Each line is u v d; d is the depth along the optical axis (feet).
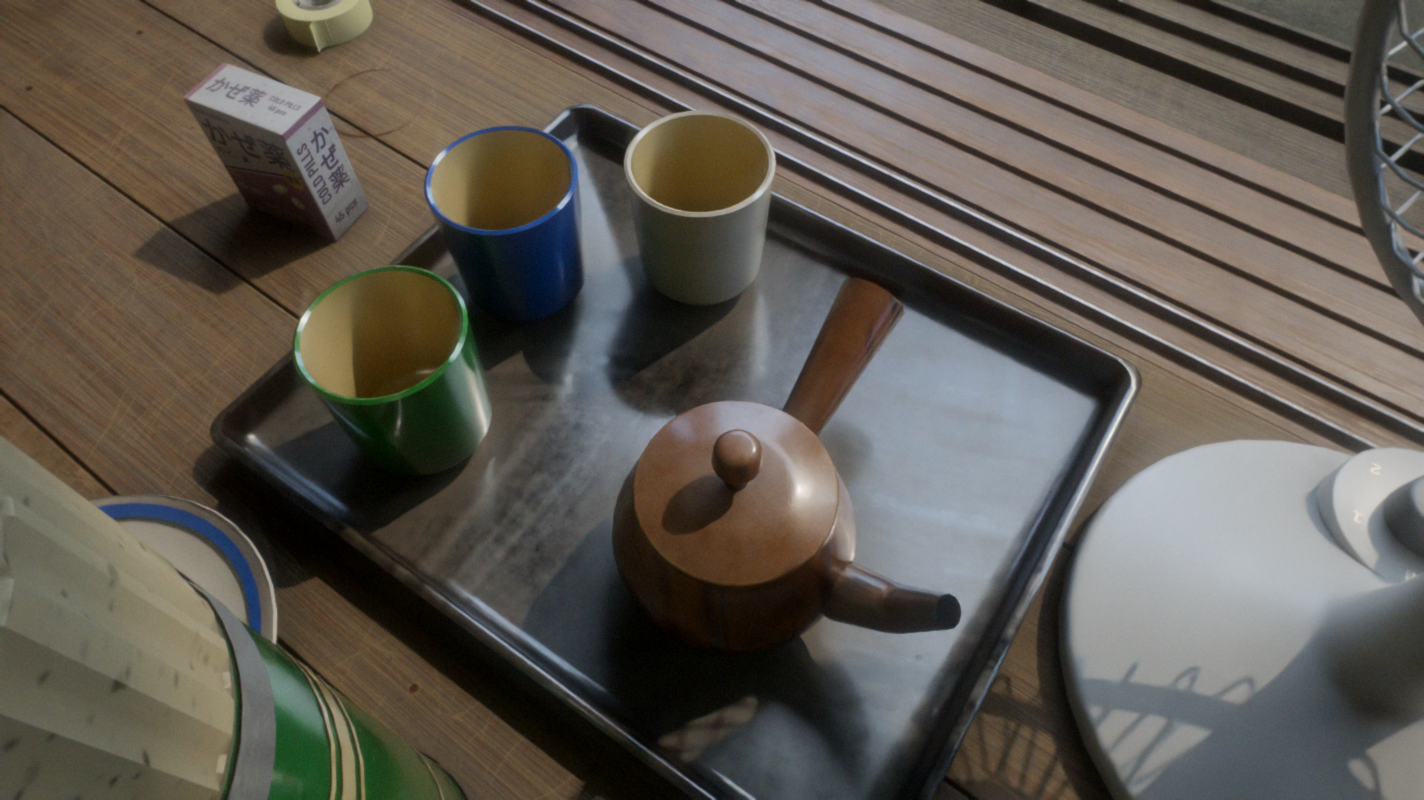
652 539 1.025
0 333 1.499
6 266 1.578
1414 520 1.129
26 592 0.345
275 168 1.490
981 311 1.453
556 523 1.291
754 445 0.980
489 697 1.177
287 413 1.391
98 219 1.637
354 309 1.239
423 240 1.510
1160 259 1.583
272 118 1.417
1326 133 1.779
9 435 1.395
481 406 1.270
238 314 1.518
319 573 1.270
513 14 1.963
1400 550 1.151
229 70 1.480
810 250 1.561
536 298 1.386
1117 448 1.371
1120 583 1.189
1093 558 1.220
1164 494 1.261
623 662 1.184
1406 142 1.710
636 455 1.349
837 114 1.790
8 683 0.337
